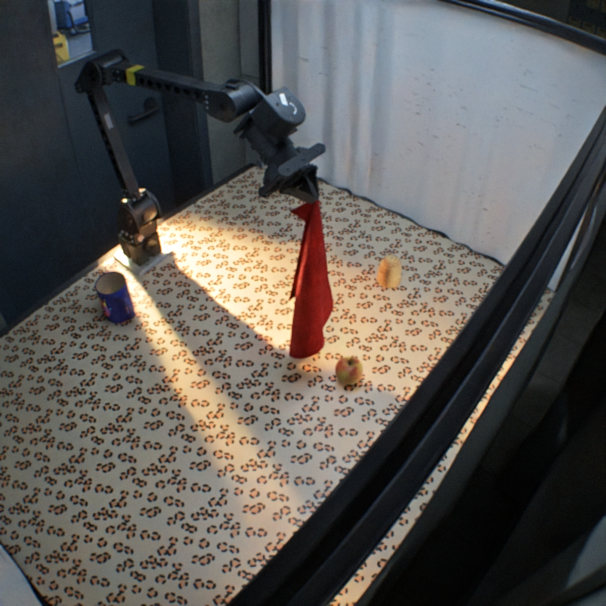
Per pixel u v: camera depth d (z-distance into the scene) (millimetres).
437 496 340
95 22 1531
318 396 1104
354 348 1199
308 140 1632
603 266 2810
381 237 1489
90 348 1180
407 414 252
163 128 2055
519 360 303
